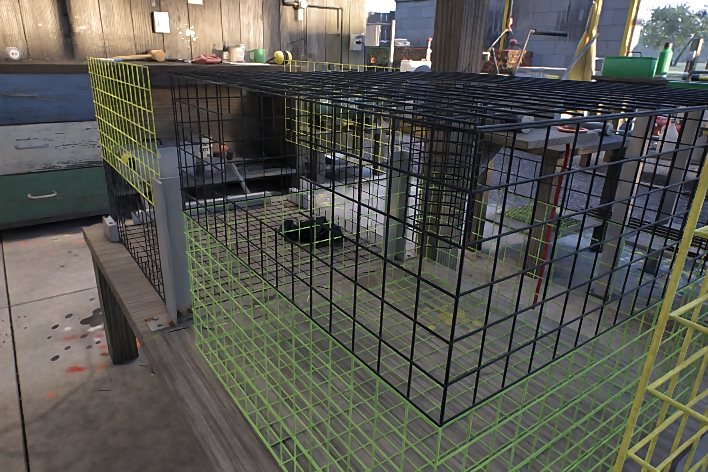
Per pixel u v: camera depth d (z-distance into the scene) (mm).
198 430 719
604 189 2530
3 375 1513
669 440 729
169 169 3064
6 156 2406
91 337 1722
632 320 1949
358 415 759
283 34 3713
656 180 4228
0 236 2606
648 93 580
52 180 2555
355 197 3461
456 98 436
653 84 4042
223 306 1064
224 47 3342
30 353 1624
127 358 1602
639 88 690
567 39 7281
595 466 621
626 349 1753
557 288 2198
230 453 681
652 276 2351
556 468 673
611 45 6791
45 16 2832
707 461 341
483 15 1146
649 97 513
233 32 3489
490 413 772
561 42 7365
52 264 2274
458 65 1150
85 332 1751
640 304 2079
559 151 2022
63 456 1225
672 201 2261
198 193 3436
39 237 2581
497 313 1072
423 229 338
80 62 2632
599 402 805
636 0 6395
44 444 1260
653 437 241
